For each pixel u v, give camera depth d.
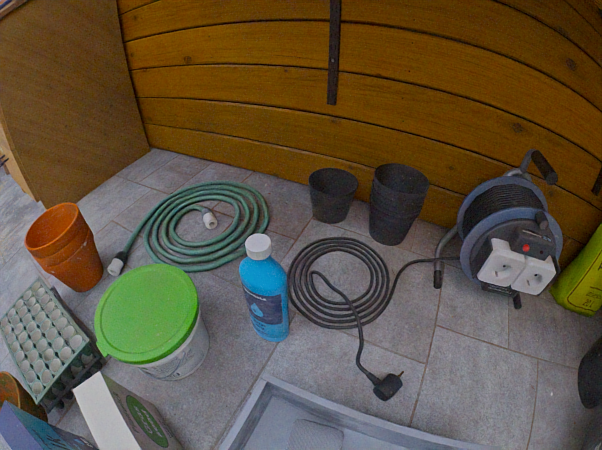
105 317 0.407
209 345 0.536
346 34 0.557
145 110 1.058
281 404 0.436
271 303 0.433
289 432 0.400
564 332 0.477
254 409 0.357
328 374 0.490
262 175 0.992
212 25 0.688
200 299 0.618
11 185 1.116
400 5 0.454
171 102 0.960
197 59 0.783
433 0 0.411
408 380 0.469
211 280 0.658
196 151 1.075
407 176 0.690
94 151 0.926
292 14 0.575
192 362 0.466
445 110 0.564
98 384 0.291
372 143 0.717
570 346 0.443
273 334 0.512
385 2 0.464
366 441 0.381
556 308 0.534
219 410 0.440
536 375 0.421
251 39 0.667
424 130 0.623
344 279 0.654
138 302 0.432
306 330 0.561
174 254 0.721
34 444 0.172
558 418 0.321
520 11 0.313
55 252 0.494
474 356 0.486
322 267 0.682
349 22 0.540
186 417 0.426
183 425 0.415
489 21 0.375
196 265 0.672
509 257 0.413
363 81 0.618
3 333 0.403
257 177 0.983
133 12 0.737
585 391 0.312
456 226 0.638
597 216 0.449
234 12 0.627
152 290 0.451
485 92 0.485
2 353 0.448
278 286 0.408
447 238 0.669
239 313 0.592
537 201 0.432
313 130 0.779
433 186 0.709
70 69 0.691
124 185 0.989
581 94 0.328
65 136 0.787
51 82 0.646
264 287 0.406
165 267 0.486
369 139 0.714
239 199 0.866
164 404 0.441
